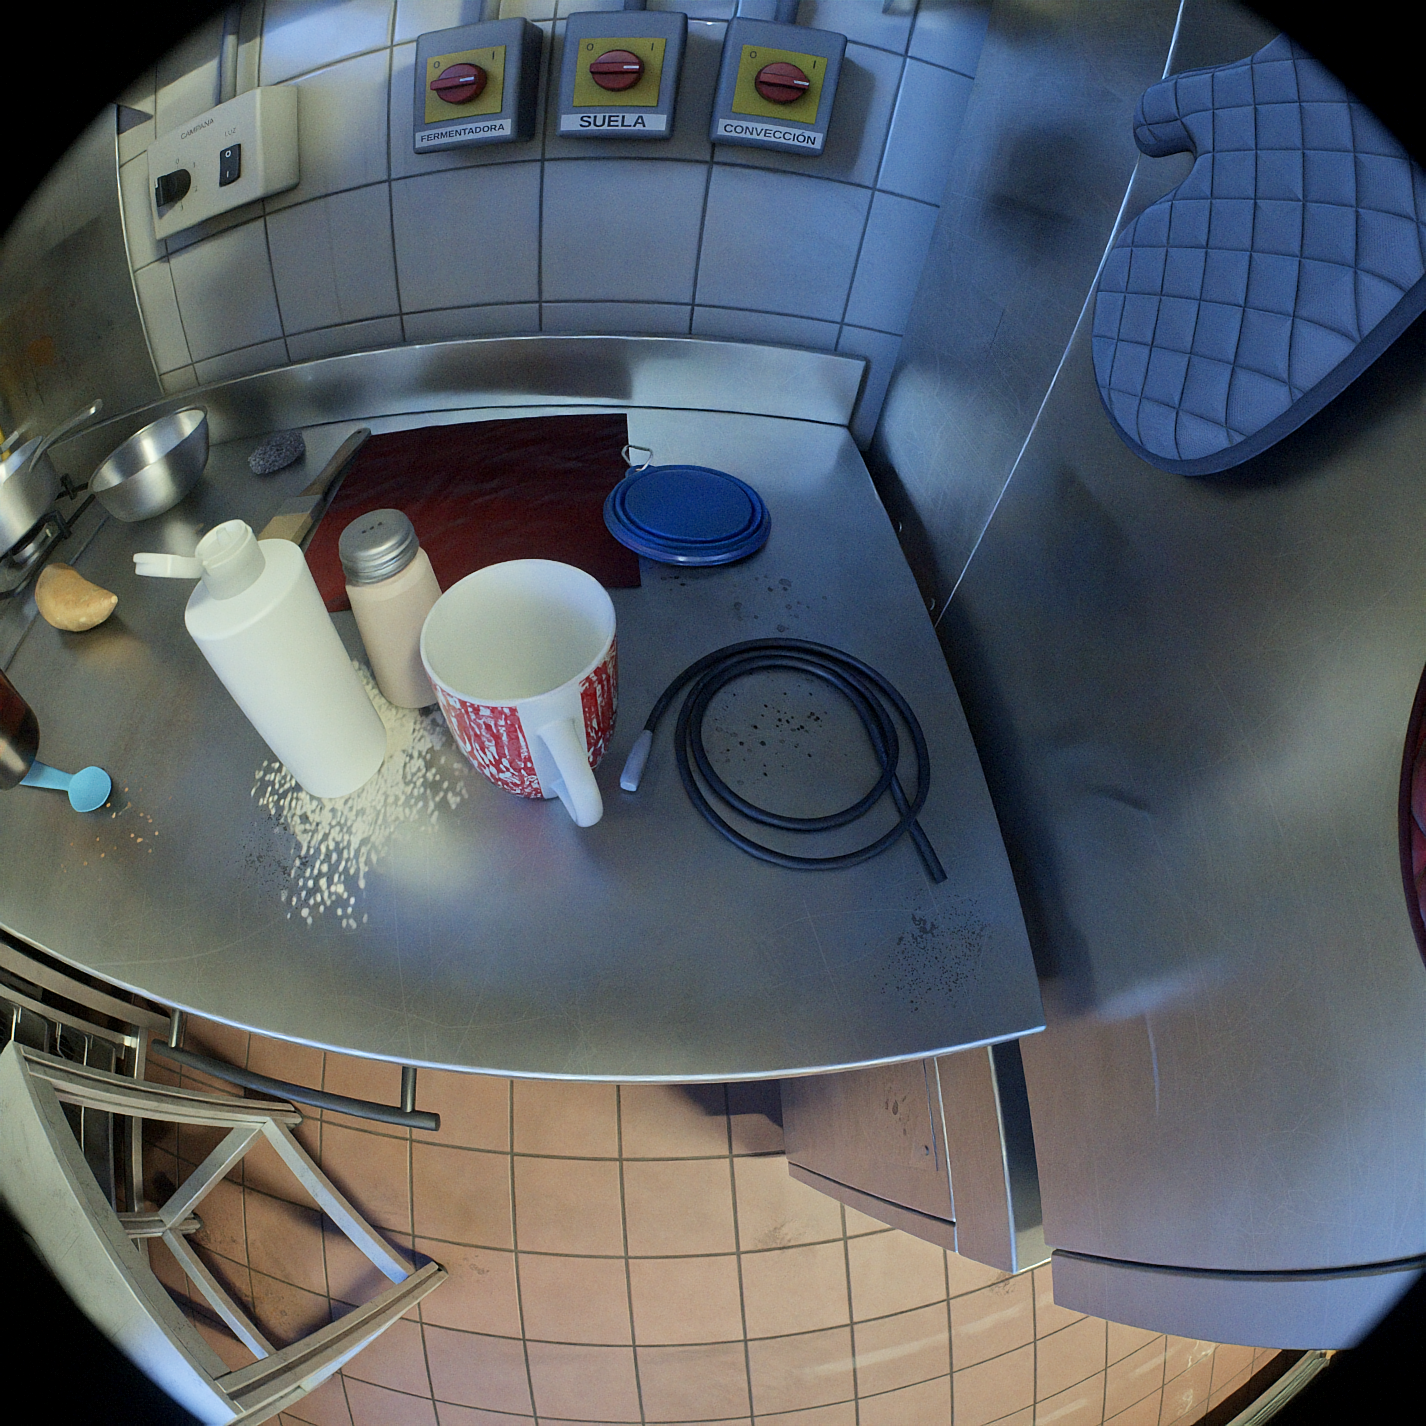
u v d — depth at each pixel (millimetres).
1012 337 304
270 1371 166
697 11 227
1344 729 124
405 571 248
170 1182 546
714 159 357
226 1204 578
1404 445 83
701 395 544
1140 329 168
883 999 251
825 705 348
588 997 236
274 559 187
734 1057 229
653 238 418
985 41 214
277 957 214
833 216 406
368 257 375
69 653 279
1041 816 307
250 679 187
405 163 306
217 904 219
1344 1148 82
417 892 249
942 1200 341
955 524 406
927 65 266
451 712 221
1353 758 120
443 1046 210
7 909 158
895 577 431
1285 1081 120
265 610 175
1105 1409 452
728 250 434
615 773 303
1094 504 256
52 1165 145
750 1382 593
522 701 210
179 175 173
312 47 158
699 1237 780
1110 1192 189
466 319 457
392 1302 453
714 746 321
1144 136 122
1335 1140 87
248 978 203
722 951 257
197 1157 614
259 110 169
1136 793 232
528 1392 516
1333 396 98
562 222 393
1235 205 95
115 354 324
